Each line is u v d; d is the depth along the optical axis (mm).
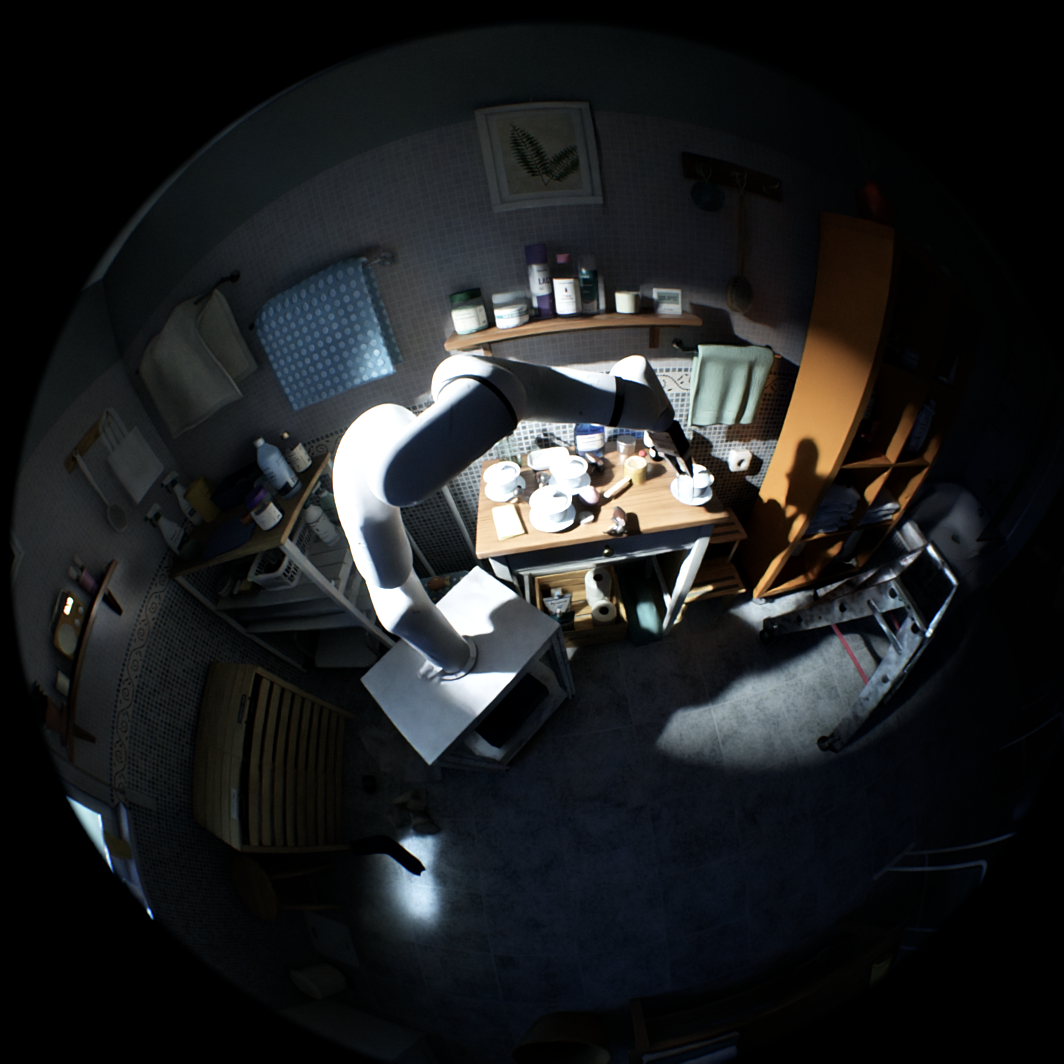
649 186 436
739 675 1279
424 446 302
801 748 1011
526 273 637
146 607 579
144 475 580
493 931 693
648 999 365
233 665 824
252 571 902
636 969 512
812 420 804
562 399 419
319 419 855
